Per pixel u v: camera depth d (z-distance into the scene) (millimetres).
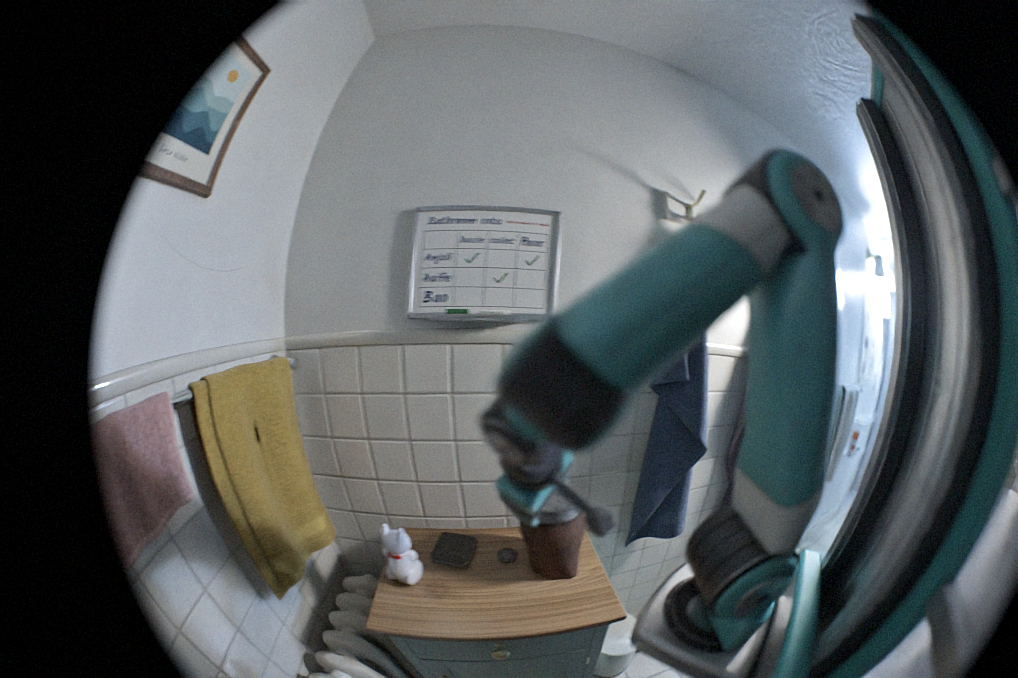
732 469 768
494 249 492
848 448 1146
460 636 311
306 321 409
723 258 136
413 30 215
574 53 383
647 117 490
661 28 285
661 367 164
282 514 286
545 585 457
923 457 99
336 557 511
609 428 163
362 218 399
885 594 68
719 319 158
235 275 205
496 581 452
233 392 198
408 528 552
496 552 534
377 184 387
